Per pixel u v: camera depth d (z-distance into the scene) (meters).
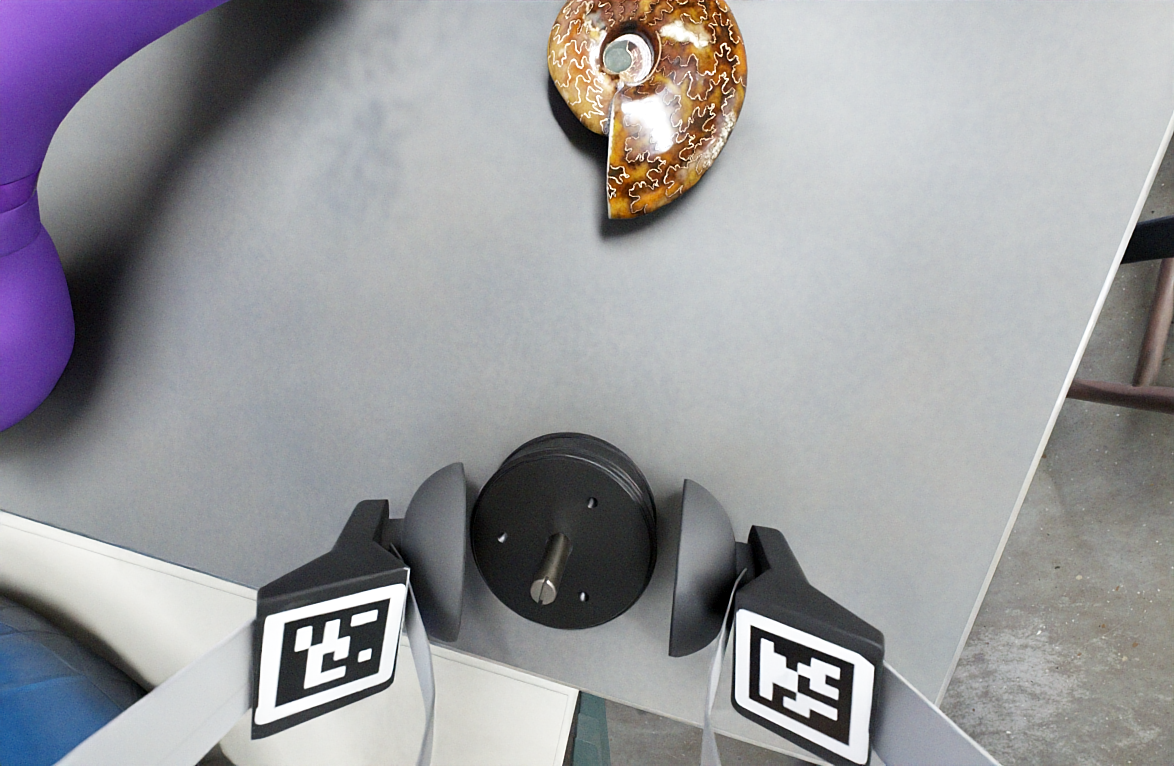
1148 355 0.577
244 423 0.140
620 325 0.117
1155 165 0.095
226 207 0.130
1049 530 0.775
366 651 0.065
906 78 0.099
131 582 0.196
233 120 0.126
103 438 0.150
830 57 0.101
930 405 0.108
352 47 0.118
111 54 0.092
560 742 0.174
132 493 0.151
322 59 0.119
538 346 0.121
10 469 0.158
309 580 0.059
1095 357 0.727
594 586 0.109
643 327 0.116
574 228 0.115
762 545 0.086
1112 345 0.721
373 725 0.187
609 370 0.119
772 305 0.111
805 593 0.067
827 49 0.101
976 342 0.105
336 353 0.131
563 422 0.123
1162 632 0.771
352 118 0.120
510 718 0.176
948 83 0.098
